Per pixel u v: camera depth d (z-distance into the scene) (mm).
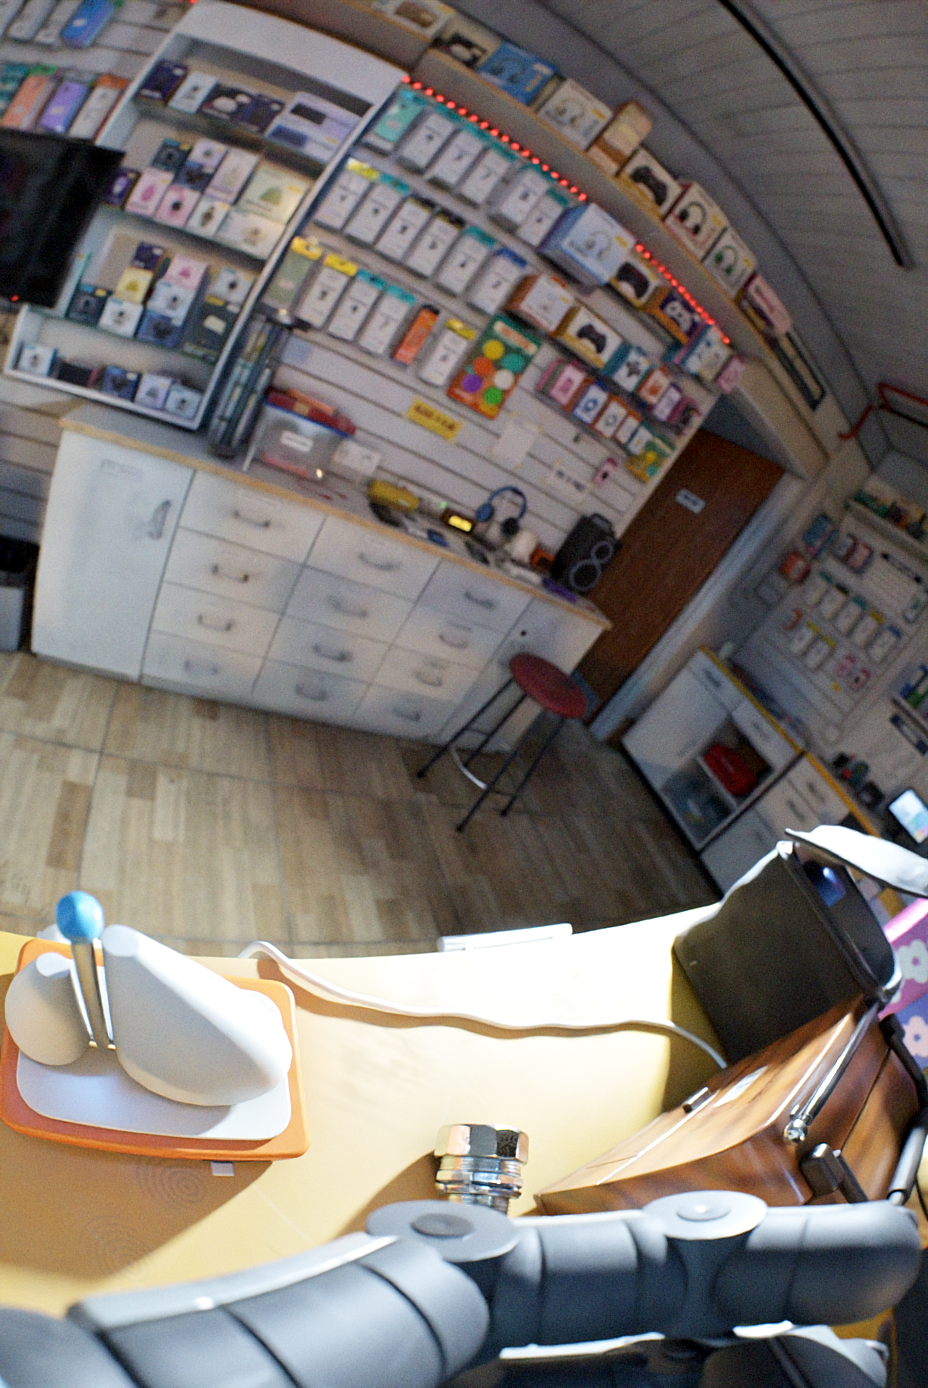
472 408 1595
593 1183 137
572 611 1919
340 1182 134
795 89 544
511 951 282
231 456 1268
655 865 2446
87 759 1225
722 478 2758
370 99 737
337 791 1738
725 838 2499
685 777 2949
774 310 1446
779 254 1443
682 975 335
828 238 1167
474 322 1432
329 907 1356
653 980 317
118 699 1454
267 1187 119
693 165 1136
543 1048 234
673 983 323
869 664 2396
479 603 1723
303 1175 130
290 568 1450
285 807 1553
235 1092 108
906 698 2113
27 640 1354
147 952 74
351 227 1045
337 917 1344
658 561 3071
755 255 1438
